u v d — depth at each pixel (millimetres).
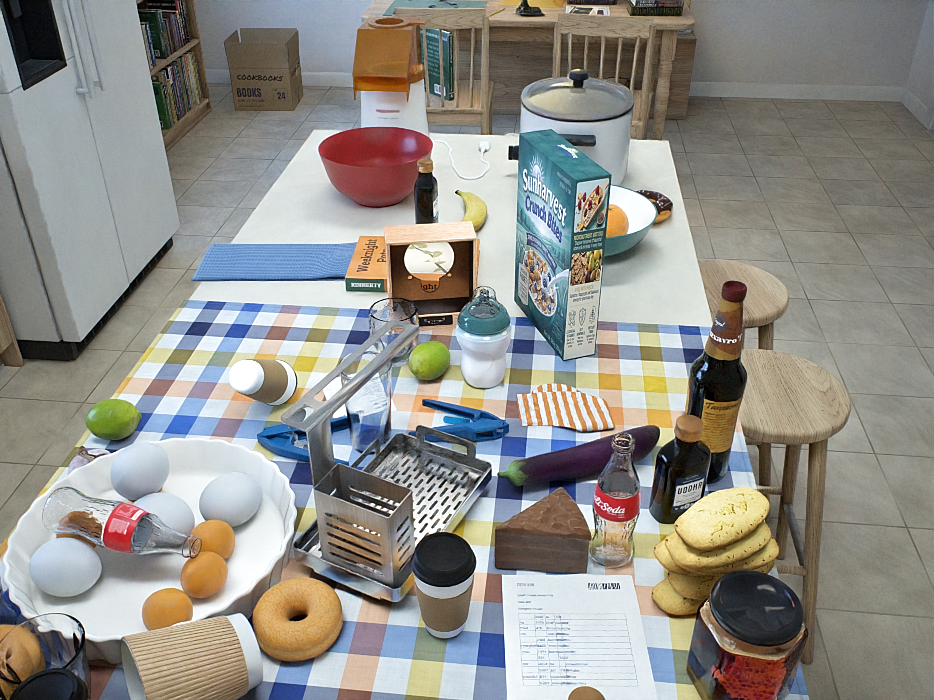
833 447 2618
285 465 1169
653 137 4227
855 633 2054
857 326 3184
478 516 1087
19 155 2597
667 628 943
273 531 1059
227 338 1433
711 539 883
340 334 1441
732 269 2225
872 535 2316
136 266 3321
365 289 1555
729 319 1009
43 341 2994
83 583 953
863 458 2575
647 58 3524
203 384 1326
